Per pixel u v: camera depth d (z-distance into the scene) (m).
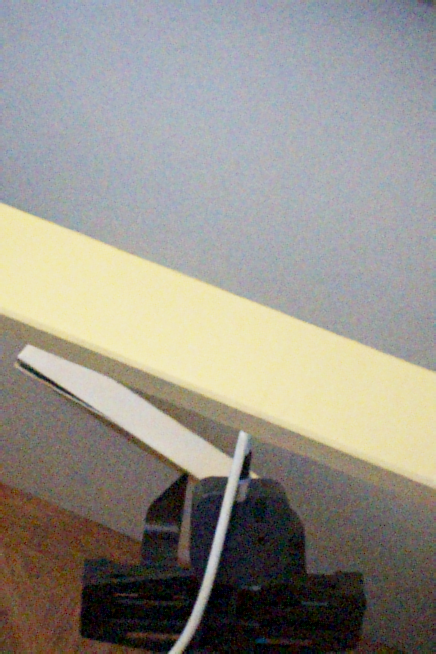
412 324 0.893
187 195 0.880
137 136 0.854
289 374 0.479
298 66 0.755
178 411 1.099
